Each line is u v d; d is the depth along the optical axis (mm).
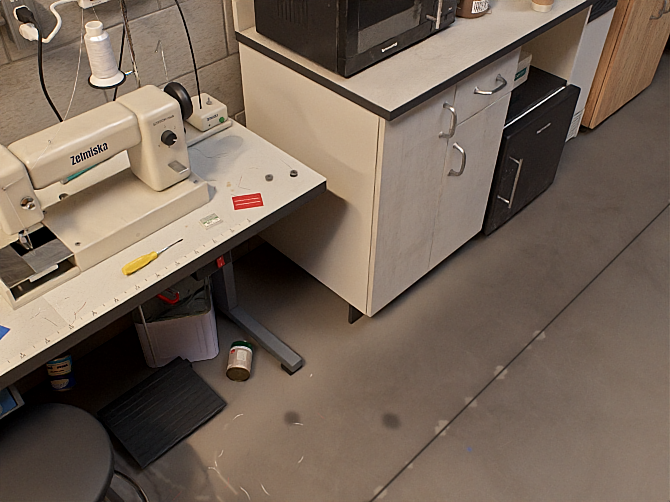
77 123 1355
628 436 2015
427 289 2439
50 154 1291
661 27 3096
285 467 1928
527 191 2656
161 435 1949
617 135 3172
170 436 1949
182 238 1517
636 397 2116
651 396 2119
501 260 2553
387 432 2015
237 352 2131
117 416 1982
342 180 1934
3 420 1465
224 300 2259
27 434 1435
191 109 1485
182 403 2024
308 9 1692
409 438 2001
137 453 1907
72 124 1352
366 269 2075
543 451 1976
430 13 1846
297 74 1839
